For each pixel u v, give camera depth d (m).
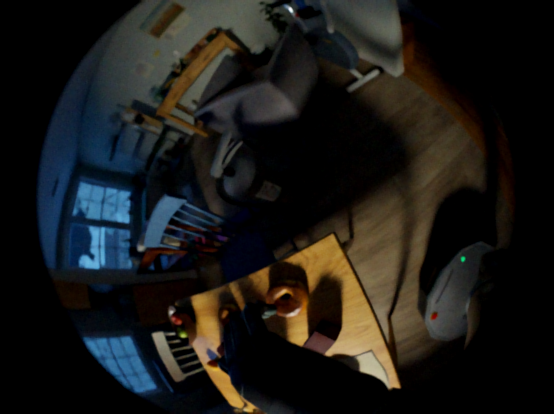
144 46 0.835
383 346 0.185
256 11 1.059
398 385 0.108
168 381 0.643
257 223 1.349
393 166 0.847
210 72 1.688
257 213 1.297
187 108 1.989
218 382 0.395
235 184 0.671
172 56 1.198
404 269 0.707
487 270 0.073
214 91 0.890
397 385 0.109
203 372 1.046
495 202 0.329
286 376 0.060
